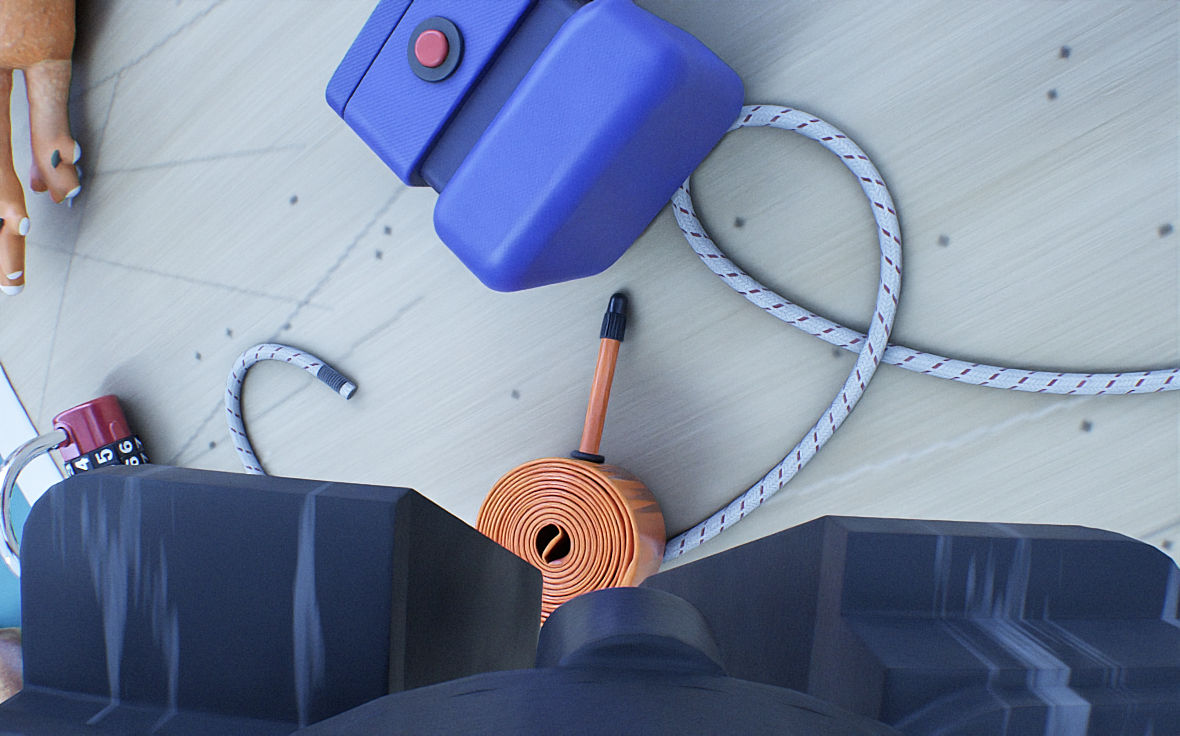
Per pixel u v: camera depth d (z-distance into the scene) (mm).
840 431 274
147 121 342
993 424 257
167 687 62
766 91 259
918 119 246
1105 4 222
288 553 62
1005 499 261
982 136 241
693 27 262
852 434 273
